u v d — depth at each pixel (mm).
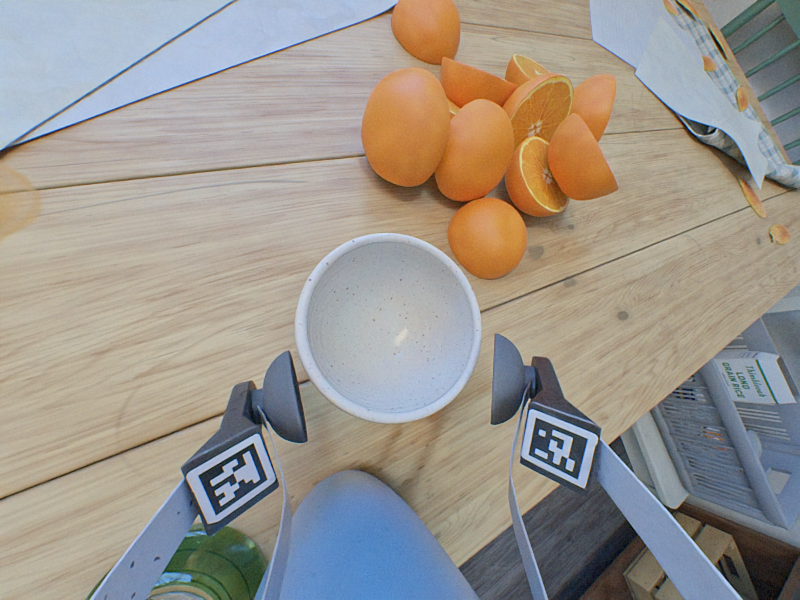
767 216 421
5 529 109
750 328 612
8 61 141
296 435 94
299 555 82
